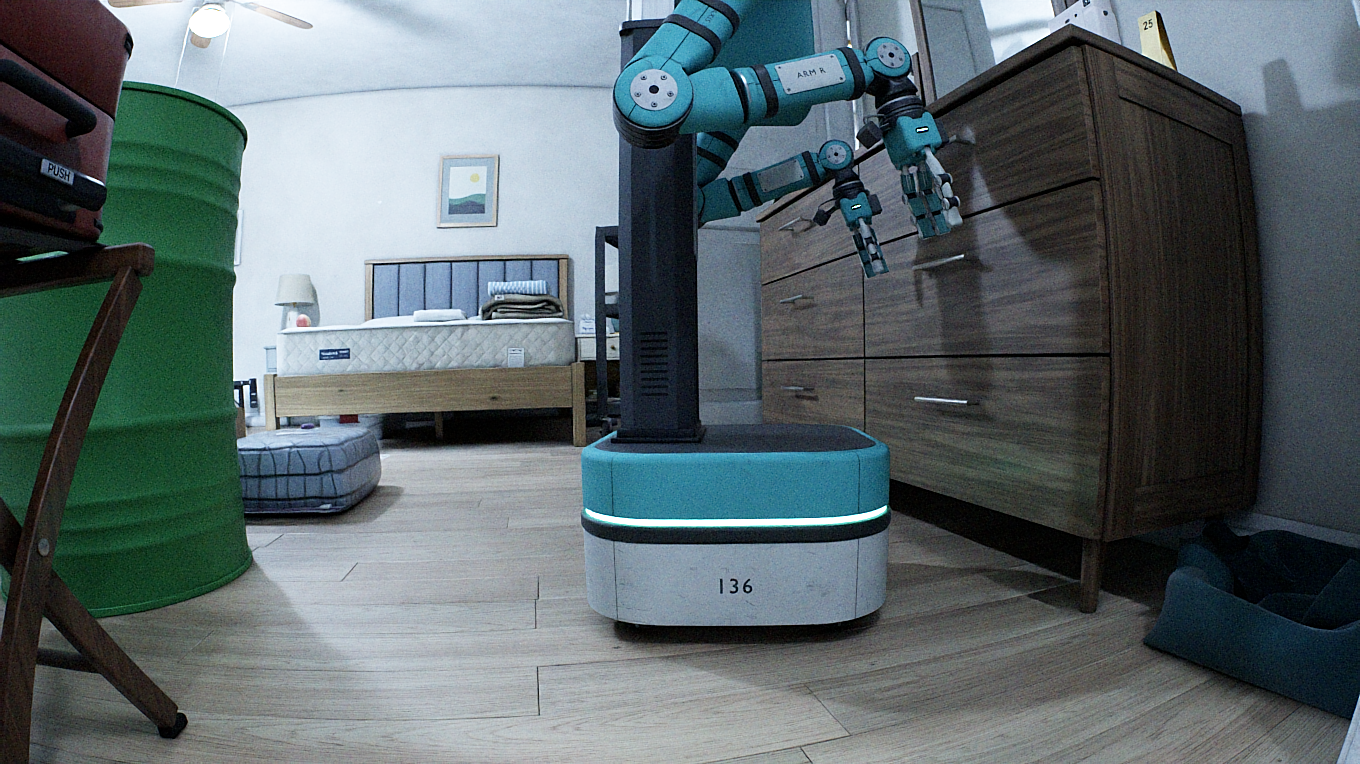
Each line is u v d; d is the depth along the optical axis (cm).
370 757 53.0
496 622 91.2
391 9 333.6
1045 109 81.3
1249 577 74.4
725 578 81.9
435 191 473.2
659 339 93.8
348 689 66.2
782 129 227.0
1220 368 84.4
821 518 81.5
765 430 109.9
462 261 480.0
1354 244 68.3
